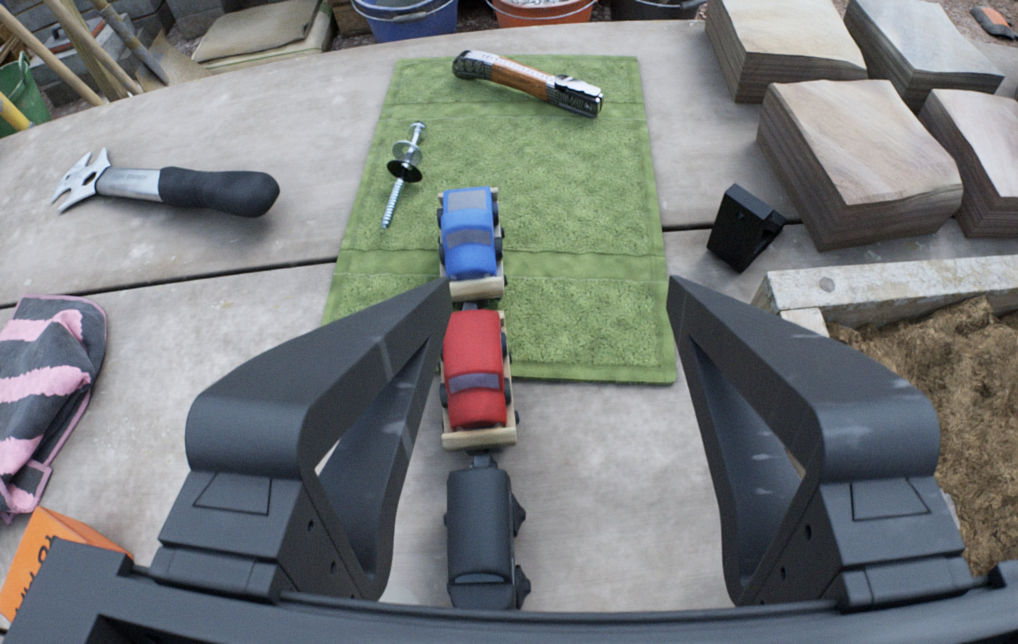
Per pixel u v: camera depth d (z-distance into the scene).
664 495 0.260
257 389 0.082
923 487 0.067
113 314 0.333
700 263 0.321
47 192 0.404
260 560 0.068
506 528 0.216
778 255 0.320
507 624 0.064
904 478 0.069
